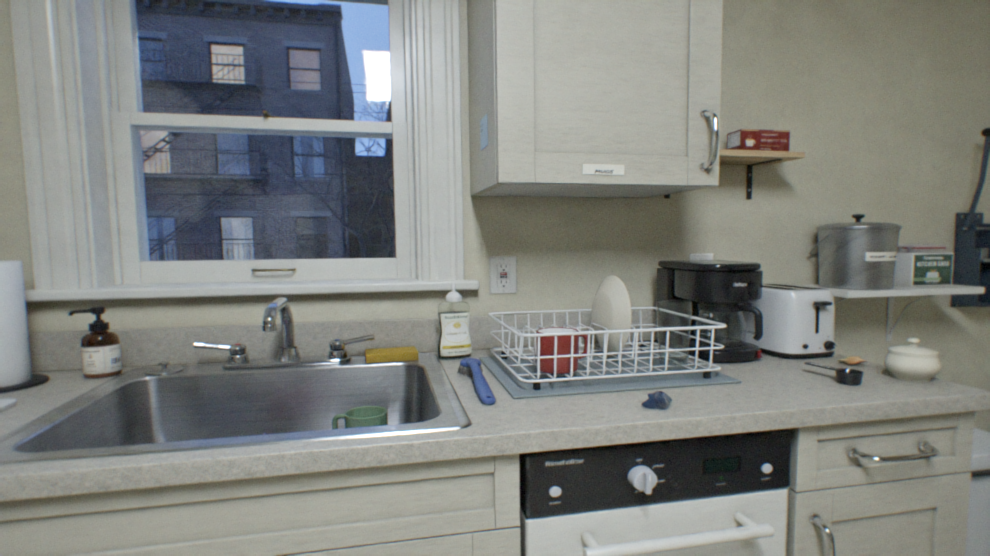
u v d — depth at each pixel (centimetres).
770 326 130.6
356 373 123.1
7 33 115.5
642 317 150.2
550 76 108.8
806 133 158.8
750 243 157.9
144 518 73.1
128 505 71.9
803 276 162.6
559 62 109.0
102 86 127.3
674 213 151.9
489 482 83.2
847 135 161.8
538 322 143.9
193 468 71.1
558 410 90.6
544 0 107.3
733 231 156.4
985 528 136.0
